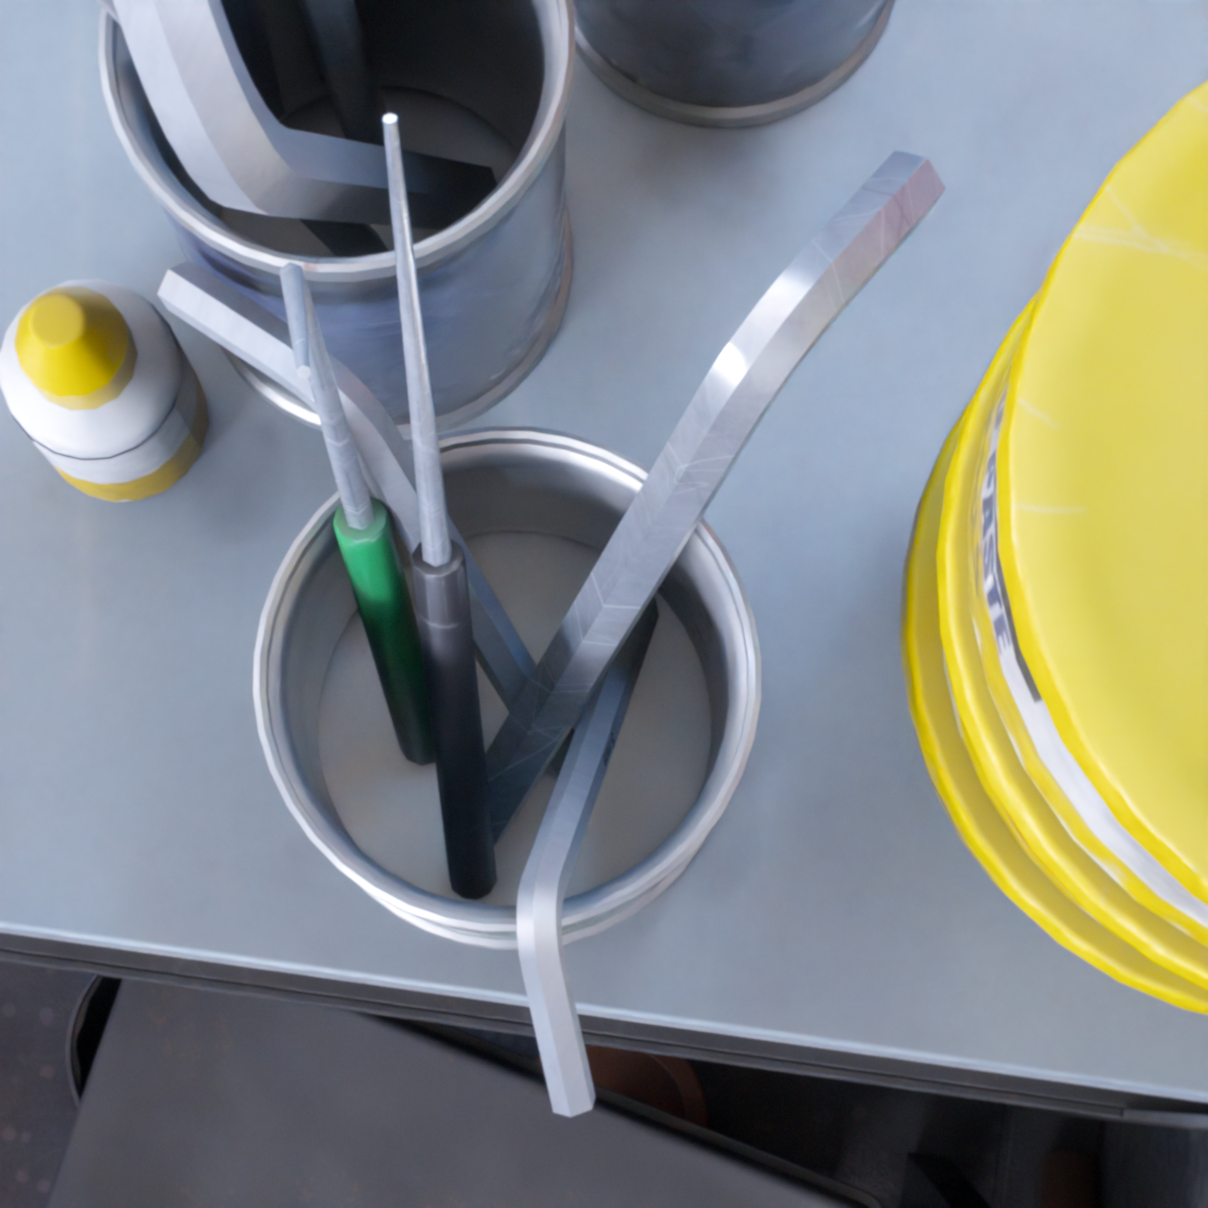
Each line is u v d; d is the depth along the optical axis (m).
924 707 0.423
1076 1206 1.411
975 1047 0.469
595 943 0.471
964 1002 0.470
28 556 0.479
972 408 0.375
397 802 0.472
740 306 0.485
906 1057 0.478
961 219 0.487
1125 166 0.325
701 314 0.485
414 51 0.465
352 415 0.387
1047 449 0.321
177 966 1.156
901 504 0.481
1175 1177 1.264
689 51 0.458
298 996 1.155
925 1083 1.150
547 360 0.484
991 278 0.486
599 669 0.426
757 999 0.470
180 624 0.478
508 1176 1.241
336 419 0.377
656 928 0.471
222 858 0.473
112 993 1.407
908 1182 1.430
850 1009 0.470
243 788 0.474
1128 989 0.470
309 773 0.429
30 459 0.481
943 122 0.489
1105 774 0.317
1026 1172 1.451
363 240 0.468
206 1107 1.289
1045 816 0.367
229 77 0.345
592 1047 1.386
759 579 0.479
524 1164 1.239
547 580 0.477
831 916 0.472
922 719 0.423
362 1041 1.269
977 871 0.473
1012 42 0.491
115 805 0.474
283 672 0.415
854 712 0.476
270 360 0.388
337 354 0.428
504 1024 1.153
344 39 0.427
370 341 0.419
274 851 0.473
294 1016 1.281
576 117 0.489
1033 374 0.322
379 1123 1.262
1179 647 0.319
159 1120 1.295
